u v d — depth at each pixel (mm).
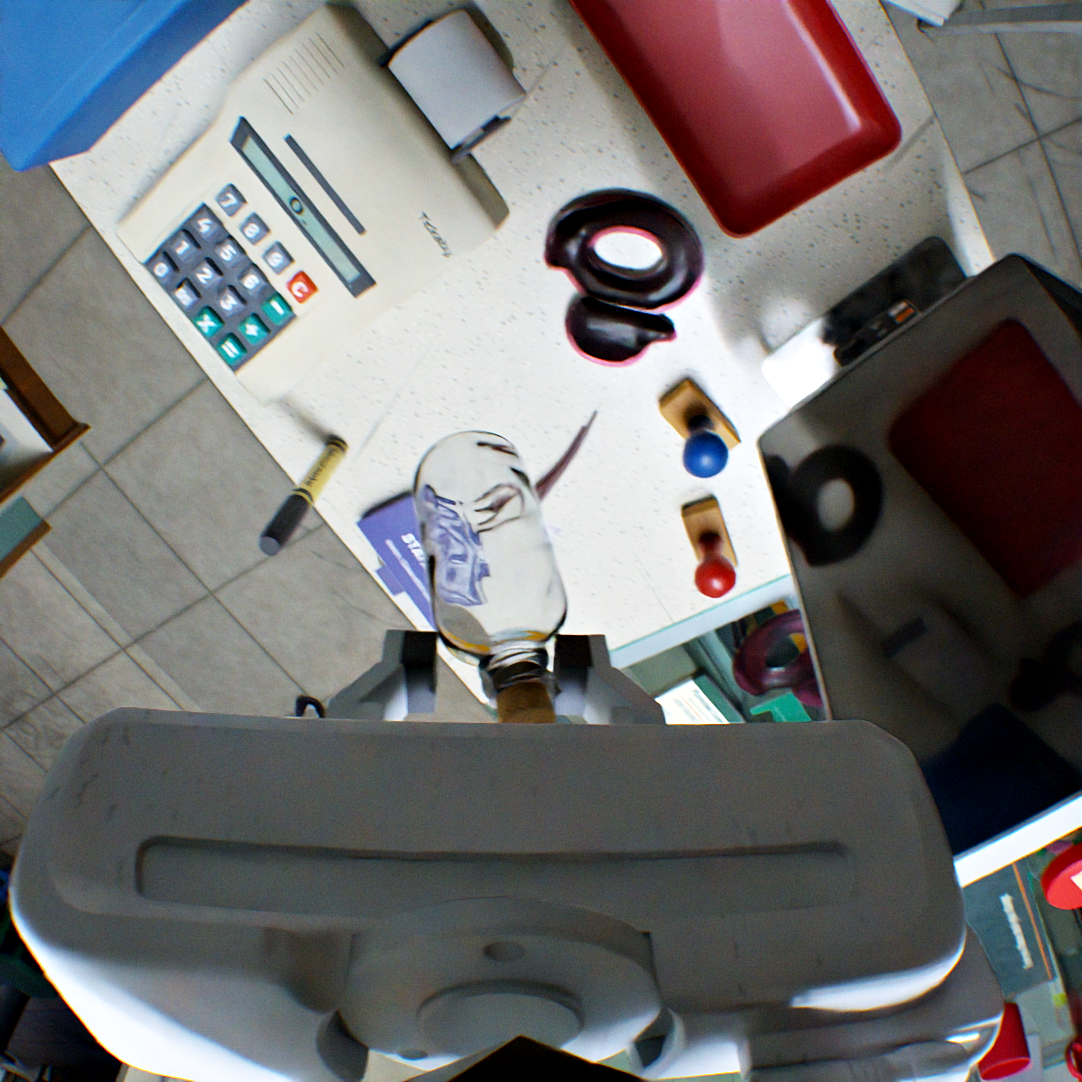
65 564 1875
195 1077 136
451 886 146
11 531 1705
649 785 168
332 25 379
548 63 429
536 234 487
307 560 1791
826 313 494
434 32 368
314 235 461
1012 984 939
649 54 418
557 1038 138
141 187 484
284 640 1931
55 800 142
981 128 1168
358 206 433
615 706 200
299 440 582
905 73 408
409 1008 134
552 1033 137
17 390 1518
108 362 1559
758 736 182
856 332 498
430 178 421
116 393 1598
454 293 513
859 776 173
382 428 571
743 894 148
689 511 571
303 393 561
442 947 123
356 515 614
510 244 492
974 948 147
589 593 633
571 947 125
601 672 213
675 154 433
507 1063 97
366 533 604
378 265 451
